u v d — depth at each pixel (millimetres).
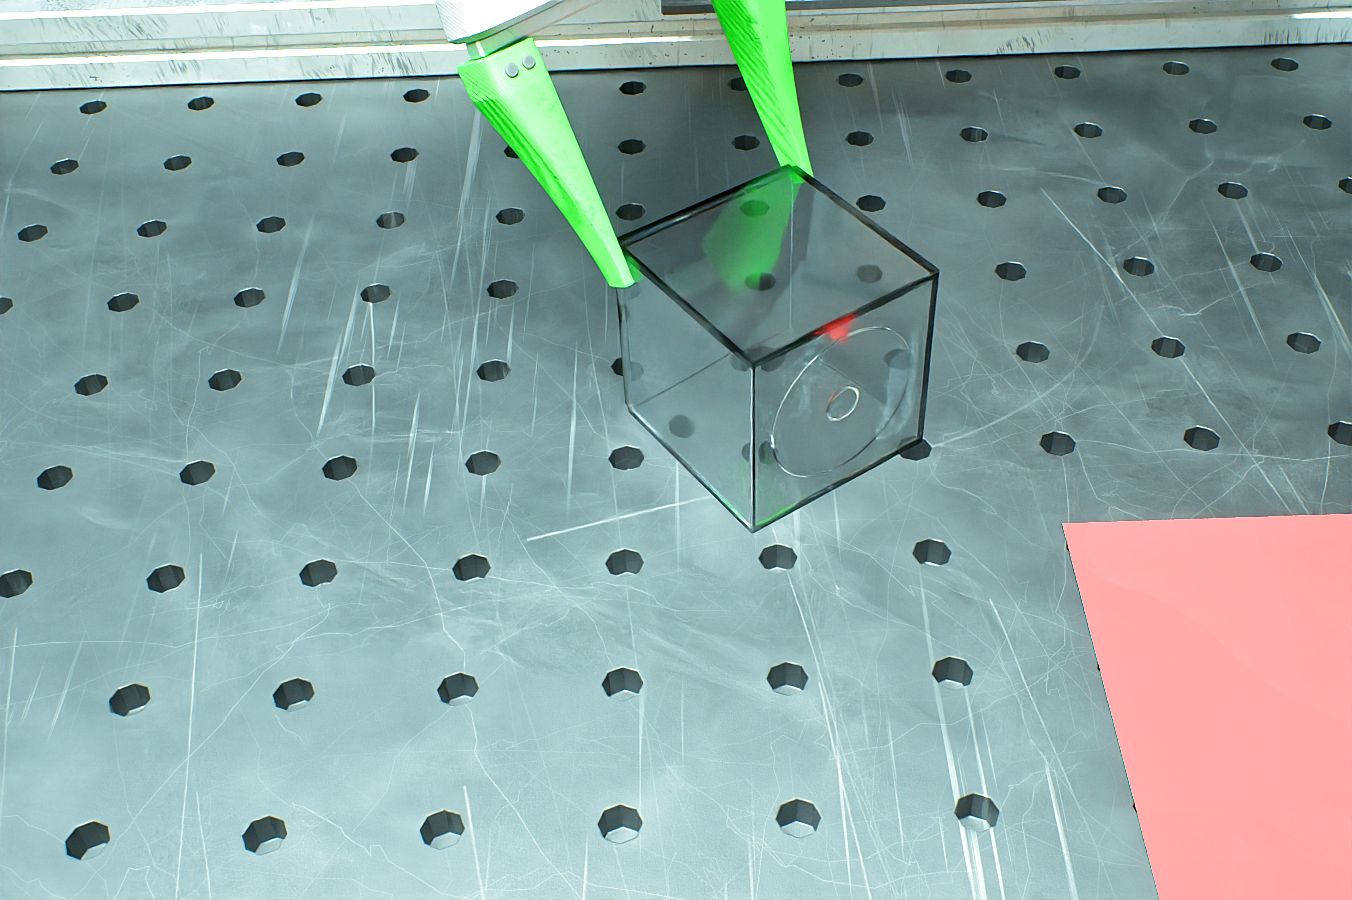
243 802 454
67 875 438
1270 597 497
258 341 606
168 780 460
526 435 563
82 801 456
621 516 532
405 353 598
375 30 726
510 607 504
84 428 573
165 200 677
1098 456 546
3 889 436
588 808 449
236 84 745
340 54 735
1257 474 537
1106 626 491
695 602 504
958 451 550
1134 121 698
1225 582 502
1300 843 433
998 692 474
